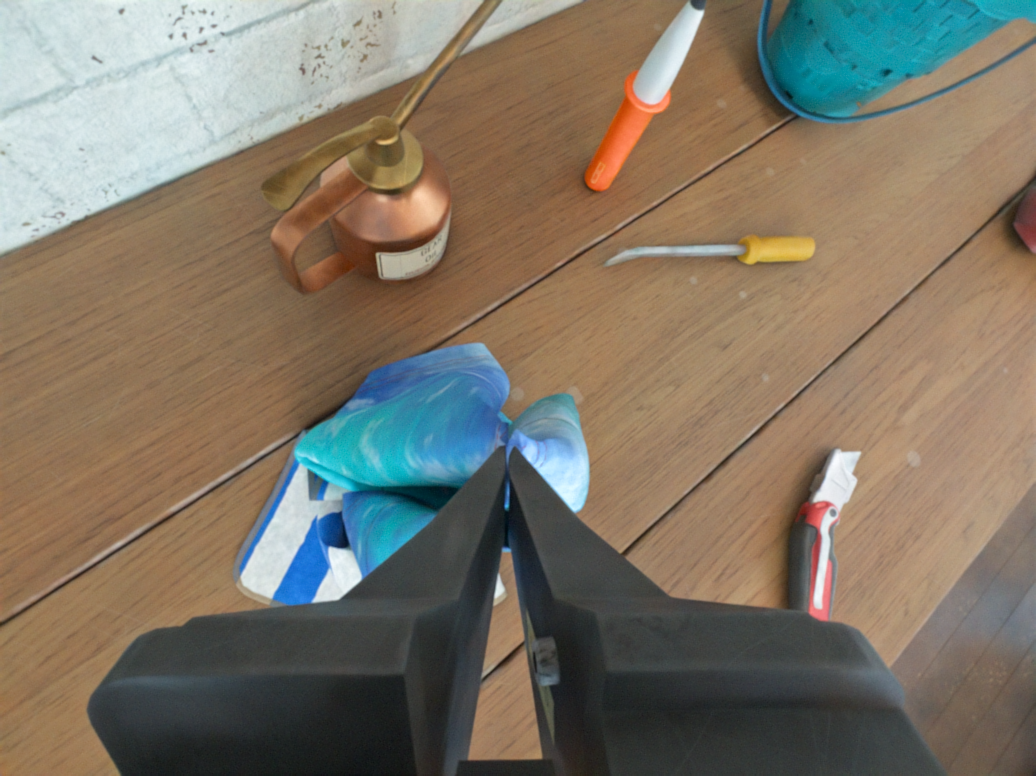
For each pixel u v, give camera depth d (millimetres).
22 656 296
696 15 293
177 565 322
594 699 50
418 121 429
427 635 54
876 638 412
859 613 413
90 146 318
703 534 400
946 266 520
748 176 491
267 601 326
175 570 321
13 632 297
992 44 619
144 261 358
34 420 323
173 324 353
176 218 369
